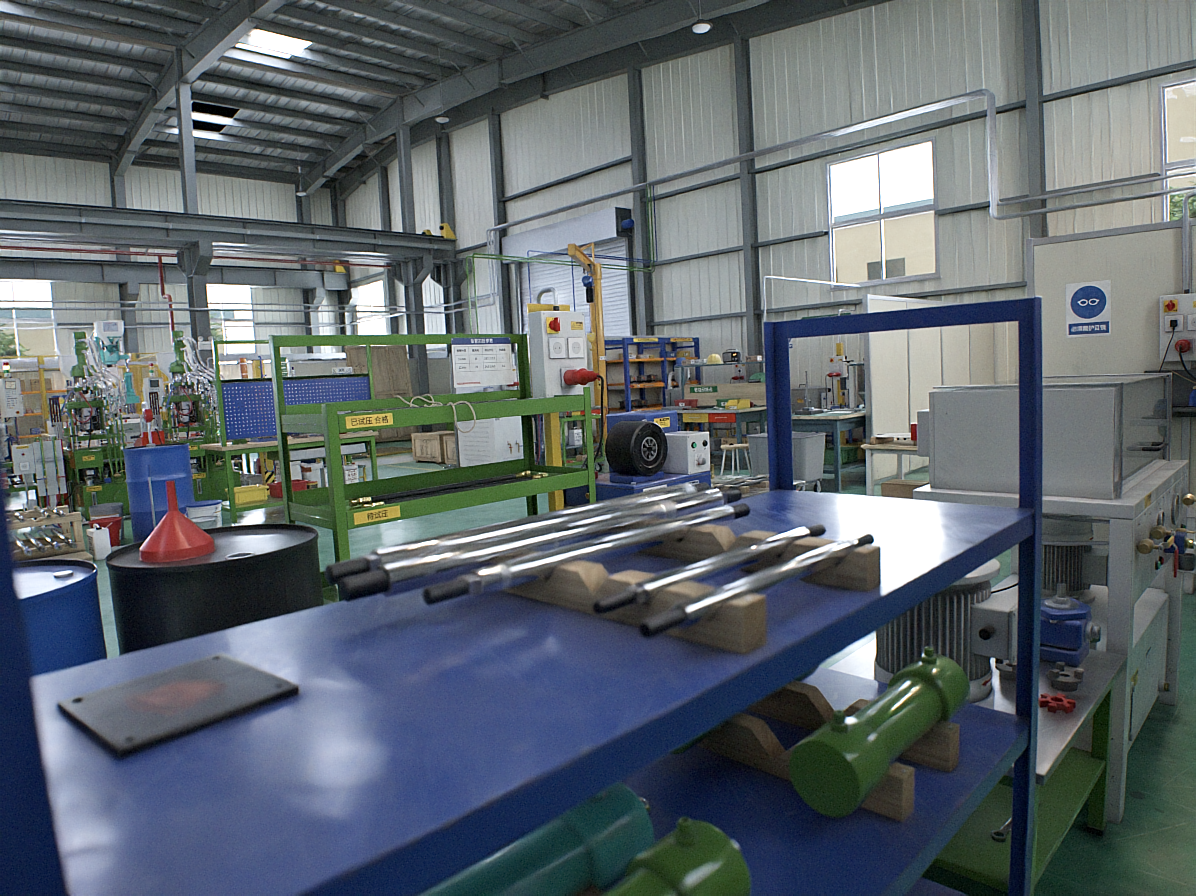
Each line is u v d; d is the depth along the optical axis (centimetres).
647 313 1500.1
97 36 1392.6
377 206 2225.1
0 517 31.1
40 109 1652.5
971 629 161.4
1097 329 431.3
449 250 1905.9
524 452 333.6
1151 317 411.2
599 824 91.9
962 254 1077.4
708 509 118.1
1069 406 204.2
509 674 72.6
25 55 1445.9
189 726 62.1
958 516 133.0
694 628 78.4
